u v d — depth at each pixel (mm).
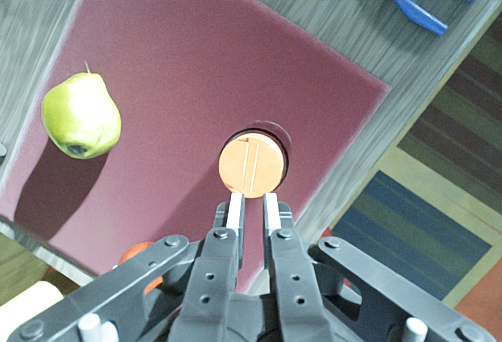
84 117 255
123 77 311
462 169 1009
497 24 926
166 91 308
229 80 299
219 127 309
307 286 88
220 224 138
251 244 326
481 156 995
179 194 326
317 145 300
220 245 115
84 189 338
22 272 1087
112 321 94
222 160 212
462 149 998
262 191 212
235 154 210
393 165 1032
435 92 978
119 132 298
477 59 948
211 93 304
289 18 286
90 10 303
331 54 284
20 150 339
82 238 349
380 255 1092
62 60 315
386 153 1028
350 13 279
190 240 334
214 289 87
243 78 297
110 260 350
